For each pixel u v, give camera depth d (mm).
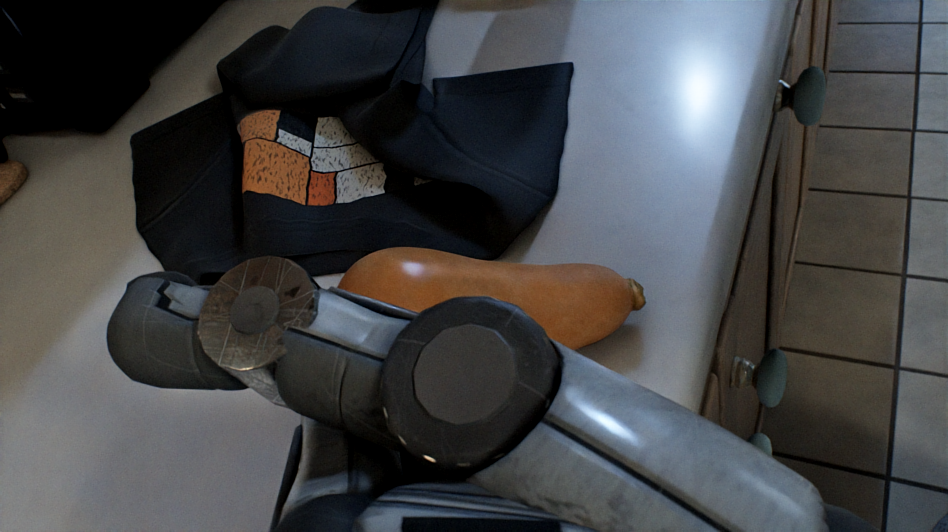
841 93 1669
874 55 1724
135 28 526
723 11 422
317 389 100
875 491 1088
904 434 1131
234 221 410
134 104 545
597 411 83
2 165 521
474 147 383
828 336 1277
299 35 486
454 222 361
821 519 75
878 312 1281
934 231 1359
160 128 505
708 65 393
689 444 79
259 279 109
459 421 88
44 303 412
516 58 447
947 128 1515
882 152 1520
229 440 312
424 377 92
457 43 477
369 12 522
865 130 1574
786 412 1207
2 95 516
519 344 92
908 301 1280
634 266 316
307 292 106
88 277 417
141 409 337
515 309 95
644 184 347
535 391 88
